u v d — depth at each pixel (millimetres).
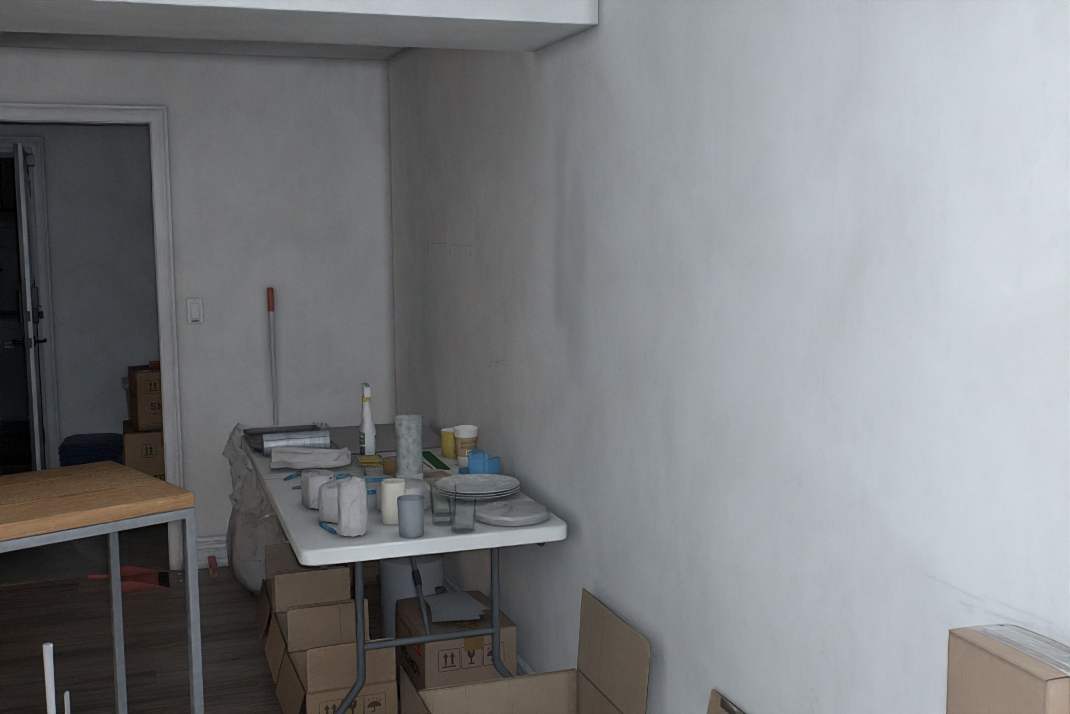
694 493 2624
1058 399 1568
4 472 7559
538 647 3741
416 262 5123
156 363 6125
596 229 3109
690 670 2685
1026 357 1621
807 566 2186
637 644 2873
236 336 5408
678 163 2625
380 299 5608
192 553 2694
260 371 5461
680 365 2662
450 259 4567
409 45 3353
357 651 3305
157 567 5443
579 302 3253
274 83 5343
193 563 2697
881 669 1978
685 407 2647
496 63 3882
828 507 2110
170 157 5232
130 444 5967
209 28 3028
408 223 5237
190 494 2679
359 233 5542
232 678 4124
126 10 2762
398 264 5477
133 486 2748
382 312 5618
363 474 3992
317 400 5561
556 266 3418
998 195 1659
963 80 1717
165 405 5329
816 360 2125
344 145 5475
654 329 2788
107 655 4355
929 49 1787
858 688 2046
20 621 4736
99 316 7499
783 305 2225
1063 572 1574
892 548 1934
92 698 3962
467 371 4404
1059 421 1568
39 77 5026
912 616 1891
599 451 3161
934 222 1794
